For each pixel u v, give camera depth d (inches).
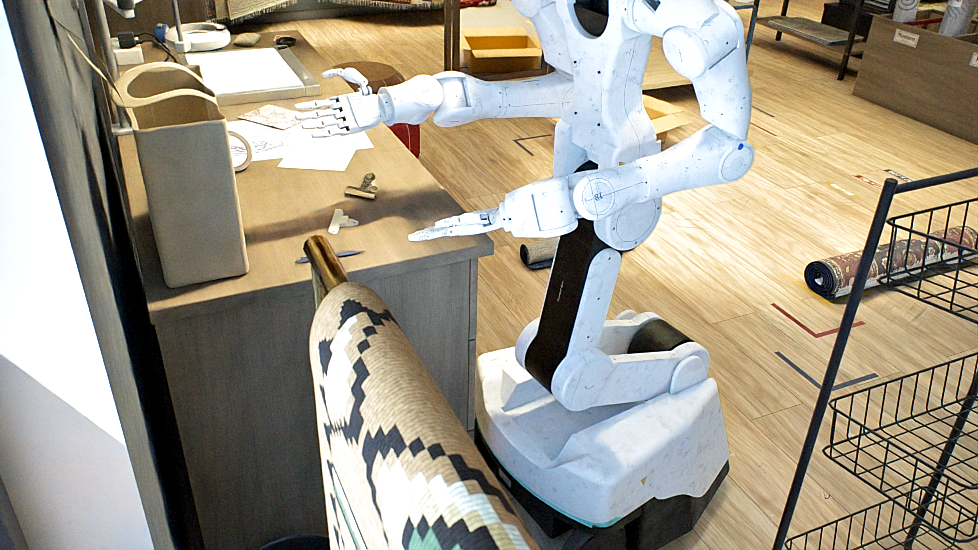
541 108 71.04
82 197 44.53
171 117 63.71
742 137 58.99
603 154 63.40
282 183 72.39
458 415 72.47
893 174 164.87
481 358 85.02
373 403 22.95
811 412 101.61
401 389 22.65
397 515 20.80
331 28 249.64
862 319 119.68
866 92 203.00
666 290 125.20
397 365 23.61
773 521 86.42
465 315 67.12
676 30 52.76
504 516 19.18
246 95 89.13
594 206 56.10
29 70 31.80
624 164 58.94
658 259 133.32
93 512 39.55
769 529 85.48
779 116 192.43
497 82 69.18
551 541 83.37
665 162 58.49
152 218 54.47
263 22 252.23
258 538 69.67
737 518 86.63
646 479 74.67
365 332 25.00
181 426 60.89
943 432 99.12
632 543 79.12
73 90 58.11
